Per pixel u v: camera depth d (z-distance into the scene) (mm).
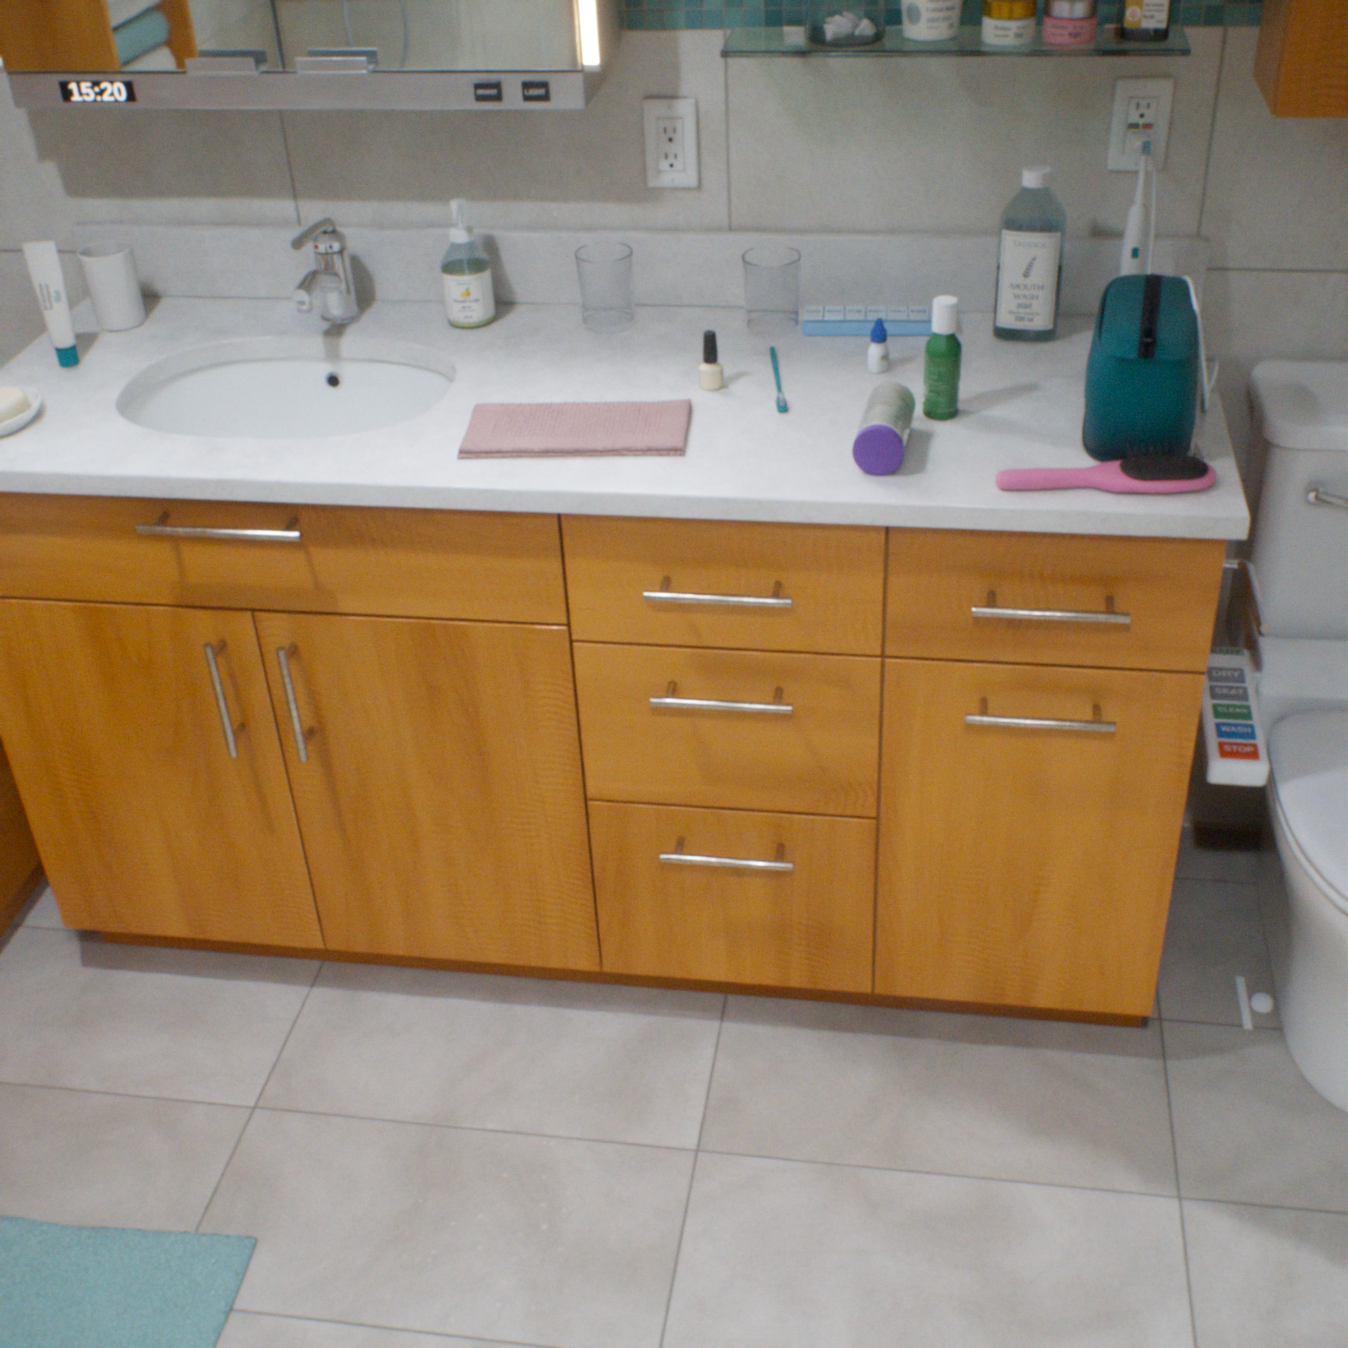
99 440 2003
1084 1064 2252
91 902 2374
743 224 2223
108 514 1993
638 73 2134
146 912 2367
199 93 2098
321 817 2213
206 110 2251
